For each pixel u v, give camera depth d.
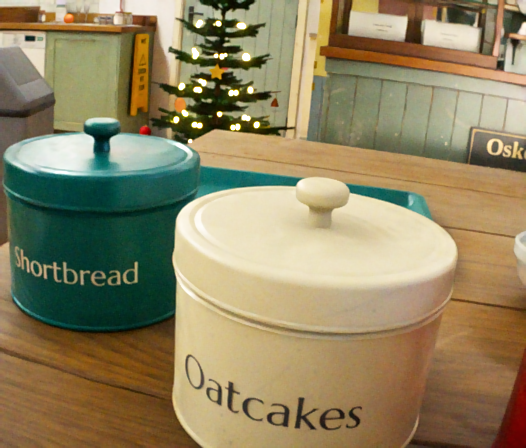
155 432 0.262
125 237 0.331
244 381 0.232
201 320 0.240
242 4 2.449
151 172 0.331
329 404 0.228
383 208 0.305
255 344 0.225
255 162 0.794
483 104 2.106
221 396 0.240
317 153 0.886
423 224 0.287
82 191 0.314
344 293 0.212
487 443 0.271
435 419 0.290
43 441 0.243
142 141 0.406
